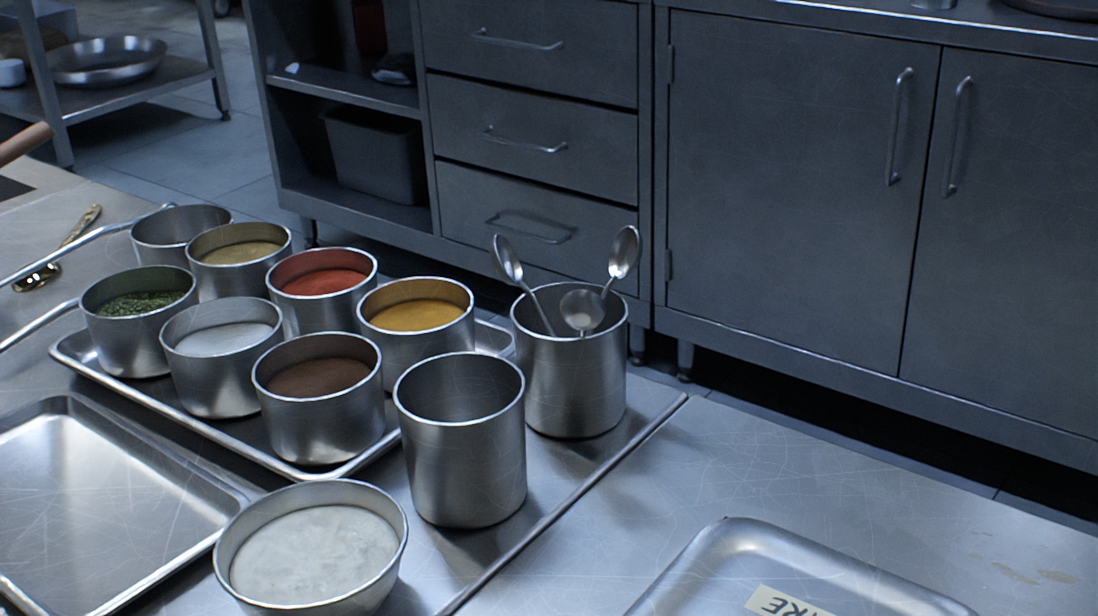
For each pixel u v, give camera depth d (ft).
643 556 2.149
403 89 8.549
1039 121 5.403
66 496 2.381
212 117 13.200
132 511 2.327
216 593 2.108
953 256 5.980
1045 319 5.810
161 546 2.225
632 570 2.116
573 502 2.324
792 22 5.962
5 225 3.692
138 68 12.187
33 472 2.462
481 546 2.194
